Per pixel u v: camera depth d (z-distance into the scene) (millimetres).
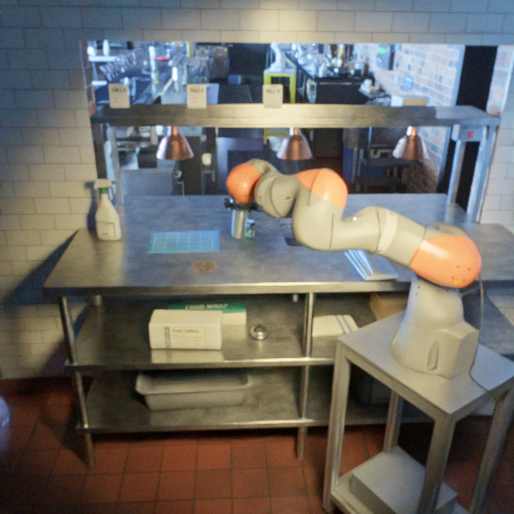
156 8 2130
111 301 2629
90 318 2485
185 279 2045
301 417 2376
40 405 2807
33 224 2488
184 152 2482
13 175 2384
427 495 1699
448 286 1584
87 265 2141
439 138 4906
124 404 2450
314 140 7281
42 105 2262
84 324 2438
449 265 1517
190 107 2322
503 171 2519
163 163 4153
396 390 1690
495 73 2454
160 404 2396
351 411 2429
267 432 2653
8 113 2268
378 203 2866
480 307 2628
